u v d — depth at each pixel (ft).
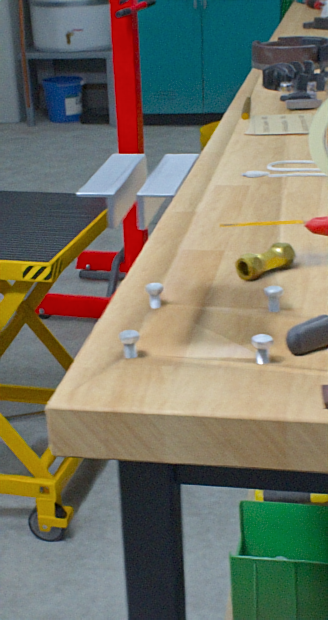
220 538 7.026
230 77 18.600
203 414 2.469
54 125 19.816
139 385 2.622
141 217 2.604
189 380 2.636
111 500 7.520
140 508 2.714
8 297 6.465
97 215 7.013
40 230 6.748
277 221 3.841
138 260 3.513
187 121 19.262
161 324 2.985
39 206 7.269
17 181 16.059
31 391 8.247
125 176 2.745
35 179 16.127
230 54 18.445
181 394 2.565
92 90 21.151
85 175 16.225
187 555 6.865
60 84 19.602
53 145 18.251
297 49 6.777
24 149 18.057
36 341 10.262
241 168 4.593
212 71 18.620
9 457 8.164
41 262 6.170
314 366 2.680
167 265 3.453
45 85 19.760
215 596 6.462
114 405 2.526
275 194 4.183
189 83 18.782
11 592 6.594
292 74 6.532
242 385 2.596
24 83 19.370
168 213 4.007
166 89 18.904
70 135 18.943
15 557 6.935
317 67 6.857
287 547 5.450
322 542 5.398
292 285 3.228
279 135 5.155
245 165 4.639
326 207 3.983
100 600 6.476
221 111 18.870
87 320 10.708
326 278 3.271
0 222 6.953
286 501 6.033
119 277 11.630
